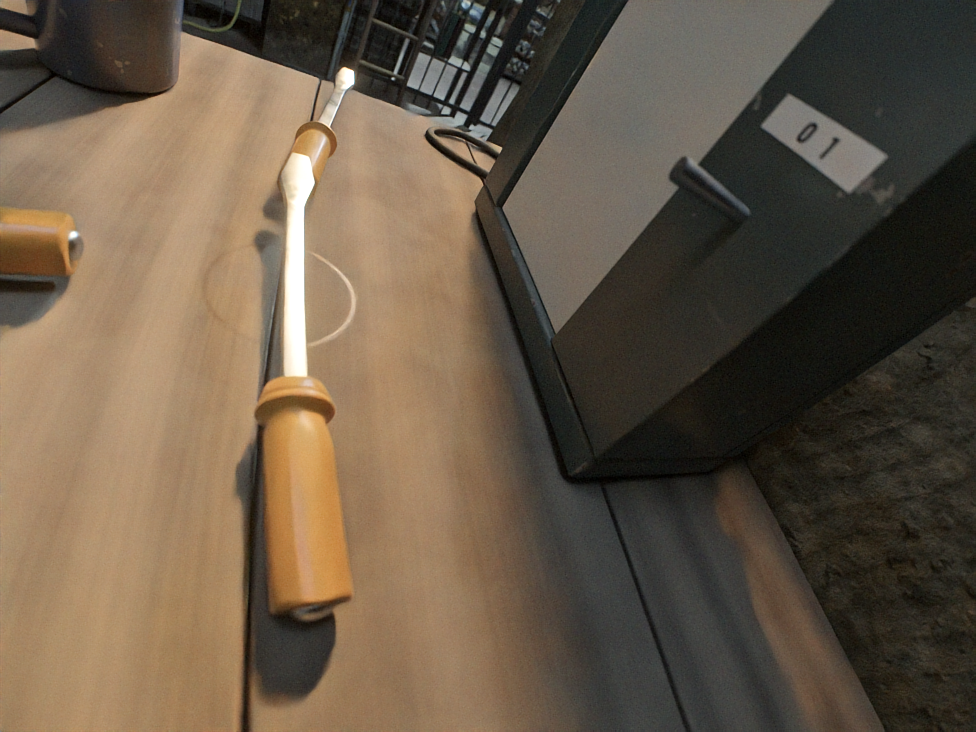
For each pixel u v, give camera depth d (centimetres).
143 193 17.5
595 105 20.5
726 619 17.9
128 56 19.8
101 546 9.5
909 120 8.6
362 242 22.9
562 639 14.0
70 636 8.2
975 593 16.5
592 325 18.3
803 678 17.7
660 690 14.2
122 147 18.6
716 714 14.5
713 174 13.6
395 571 13.0
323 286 19.4
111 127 19.1
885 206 9.0
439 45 292.3
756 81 12.8
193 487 11.6
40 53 18.8
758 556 21.9
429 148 35.6
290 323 14.9
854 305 12.1
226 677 9.2
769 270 11.6
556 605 14.8
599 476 19.0
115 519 10.1
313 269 19.8
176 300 15.1
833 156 10.1
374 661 11.0
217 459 12.5
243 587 10.8
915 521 19.1
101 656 8.2
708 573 19.3
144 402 12.3
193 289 15.8
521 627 13.7
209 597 10.1
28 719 7.0
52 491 9.7
